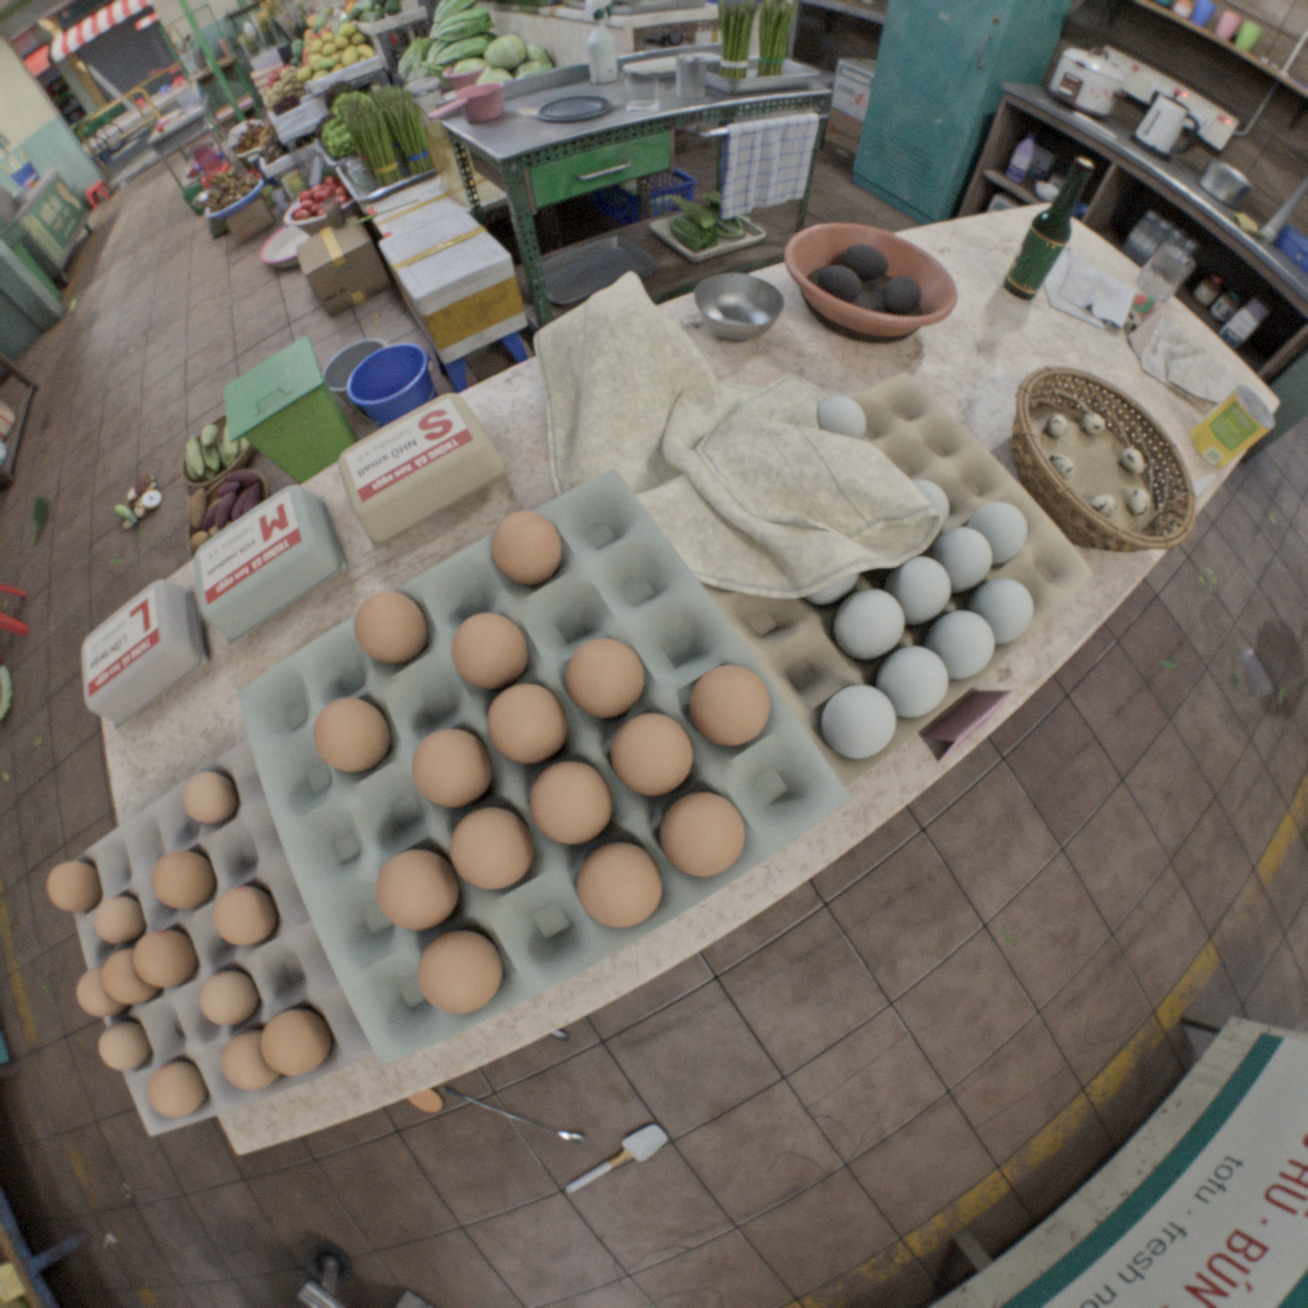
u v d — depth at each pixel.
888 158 1.894
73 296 2.631
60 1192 0.710
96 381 2.038
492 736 0.265
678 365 0.488
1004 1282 0.545
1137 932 0.981
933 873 1.097
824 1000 1.014
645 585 0.342
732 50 0.971
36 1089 0.848
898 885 1.095
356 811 0.280
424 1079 0.337
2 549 1.659
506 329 1.374
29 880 1.118
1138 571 0.464
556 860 0.264
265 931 0.297
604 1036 1.010
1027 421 0.447
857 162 2.051
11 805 1.215
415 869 0.239
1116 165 1.116
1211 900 0.974
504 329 1.371
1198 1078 0.670
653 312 0.461
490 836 0.241
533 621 0.320
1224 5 0.550
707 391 0.499
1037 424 0.499
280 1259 0.744
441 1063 0.343
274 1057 0.242
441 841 0.271
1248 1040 0.638
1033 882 1.064
